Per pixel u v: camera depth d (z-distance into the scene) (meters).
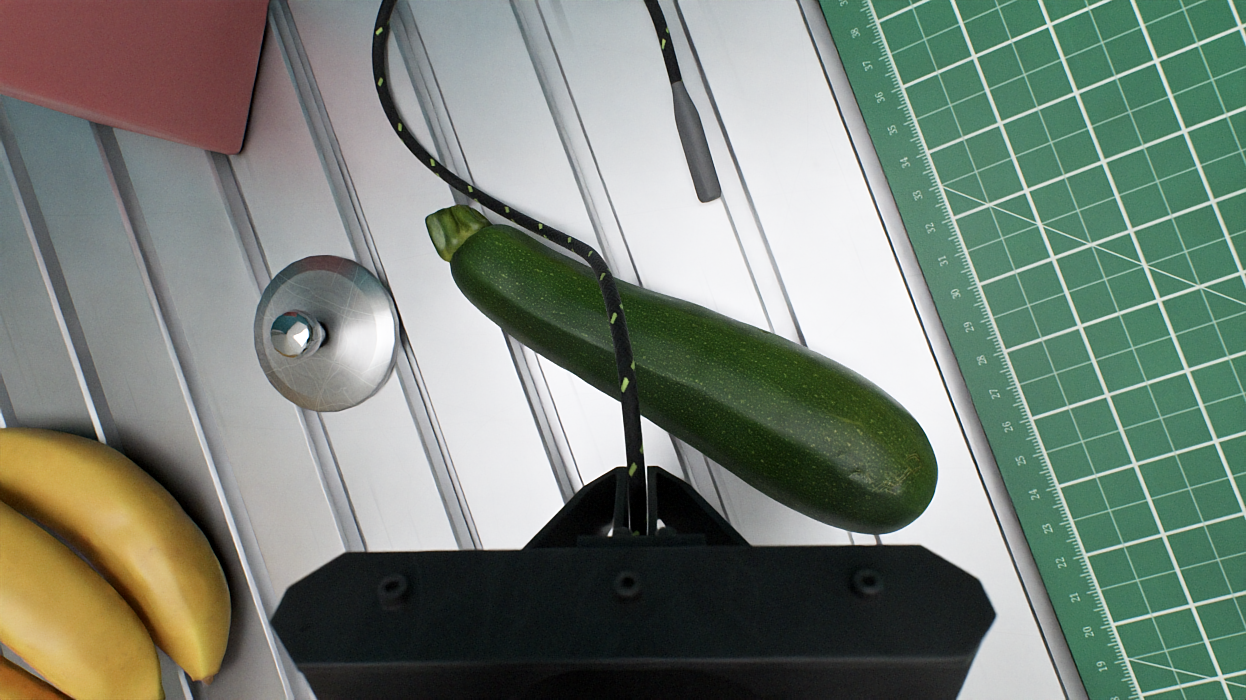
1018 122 0.240
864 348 0.256
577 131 0.286
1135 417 0.236
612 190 0.272
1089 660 0.242
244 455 0.308
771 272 0.273
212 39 0.272
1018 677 0.249
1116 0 0.233
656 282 0.270
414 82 0.287
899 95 0.247
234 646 0.312
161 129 0.262
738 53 0.261
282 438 0.304
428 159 0.281
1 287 0.330
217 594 0.296
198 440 0.312
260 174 0.301
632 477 0.175
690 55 0.276
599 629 0.104
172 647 0.287
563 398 0.279
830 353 0.258
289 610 0.109
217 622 0.294
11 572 0.255
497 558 0.115
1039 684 0.248
